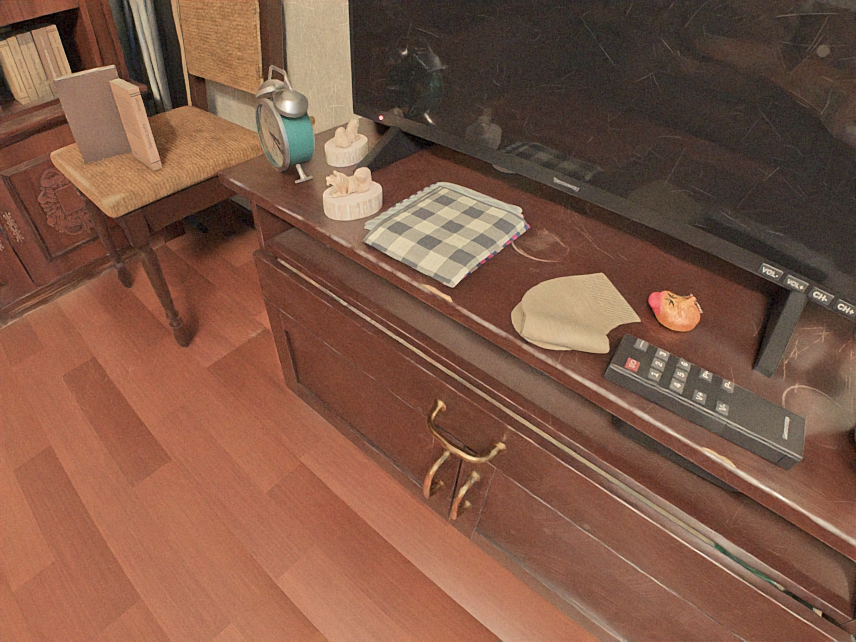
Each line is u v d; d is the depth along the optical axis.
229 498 0.931
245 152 1.066
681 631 0.521
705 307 0.460
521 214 0.566
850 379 0.390
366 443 0.870
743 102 0.361
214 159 1.019
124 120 0.945
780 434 0.324
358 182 0.556
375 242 0.510
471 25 0.494
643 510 0.455
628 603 0.569
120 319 1.306
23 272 1.243
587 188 0.510
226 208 1.556
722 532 0.418
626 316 0.444
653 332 0.431
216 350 1.229
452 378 0.580
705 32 0.352
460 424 0.600
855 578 0.374
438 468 0.660
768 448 0.324
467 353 0.588
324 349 0.770
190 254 1.542
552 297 0.460
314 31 0.964
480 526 0.745
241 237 1.619
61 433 1.019
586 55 0.432
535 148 0.527
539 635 0.757
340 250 0.538
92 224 1.339
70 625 0.726
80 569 0.801
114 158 1.014
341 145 0.654
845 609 0.354
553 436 0.514
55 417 1.050
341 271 0.703
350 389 0.804
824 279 0.384
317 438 1.044
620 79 0.423
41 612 0.735
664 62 0.388
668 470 0.470
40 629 0.714
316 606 0.788
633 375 0.369
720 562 0.413
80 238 1.336
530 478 0.556
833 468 0.322
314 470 0.986
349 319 0.655
